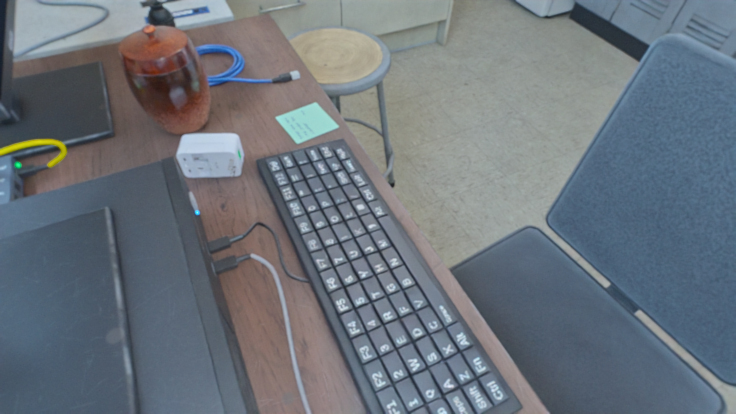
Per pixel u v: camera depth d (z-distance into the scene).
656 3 2.012
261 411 0.415
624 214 0.747
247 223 0.561
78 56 0.803
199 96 0.629
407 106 1.950
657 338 0.787
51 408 0.306
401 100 1.978
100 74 0.747
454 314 0.472
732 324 0.661
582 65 2.197
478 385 0.415
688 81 0.599
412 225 0.564
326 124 0.691
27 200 0.443
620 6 2.165
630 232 0.749
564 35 2.389
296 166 0.606
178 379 0.331
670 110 0.627
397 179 1.654
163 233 0.420
